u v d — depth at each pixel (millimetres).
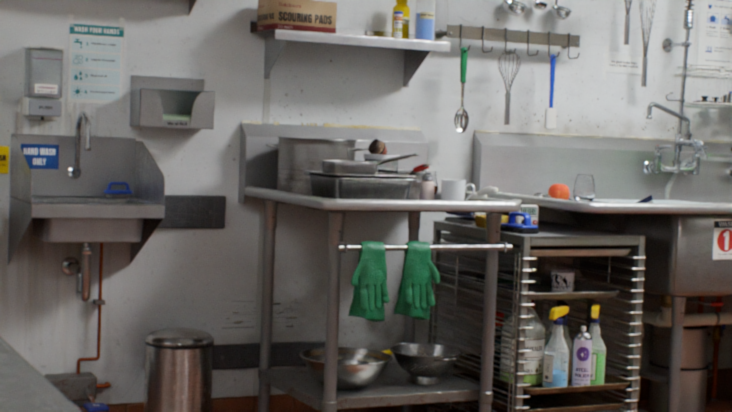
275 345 4780
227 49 4639
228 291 4707
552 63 5095
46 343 4430
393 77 4939
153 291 4583
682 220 4666
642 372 4904
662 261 4725
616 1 5367
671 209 4582
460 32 4946
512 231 4490
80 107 4423
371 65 4894
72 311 4461
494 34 5016
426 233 5051
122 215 4116
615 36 5377
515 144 5128
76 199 4334
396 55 4938
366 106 4898
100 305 4467
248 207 4718
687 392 5322
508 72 4986
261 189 4497
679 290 4681
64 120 4402
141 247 4409
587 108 5342
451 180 4325
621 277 4632
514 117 5190
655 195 5440
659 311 5582
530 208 4638
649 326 5564
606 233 4640
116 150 4466
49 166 4369
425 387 4412
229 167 4675
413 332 4887
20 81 4329
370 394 4259
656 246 4758
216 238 4672
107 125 4468
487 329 4358
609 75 5378
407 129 4974
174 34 4549
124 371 4558
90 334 4495
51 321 4432
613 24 5369
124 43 4473
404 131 4959
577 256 4972
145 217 4150
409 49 4912
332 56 4821
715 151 5578
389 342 5014
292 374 4548
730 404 5613
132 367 4569
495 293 4358
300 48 4763
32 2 4327
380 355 4454
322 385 4375
